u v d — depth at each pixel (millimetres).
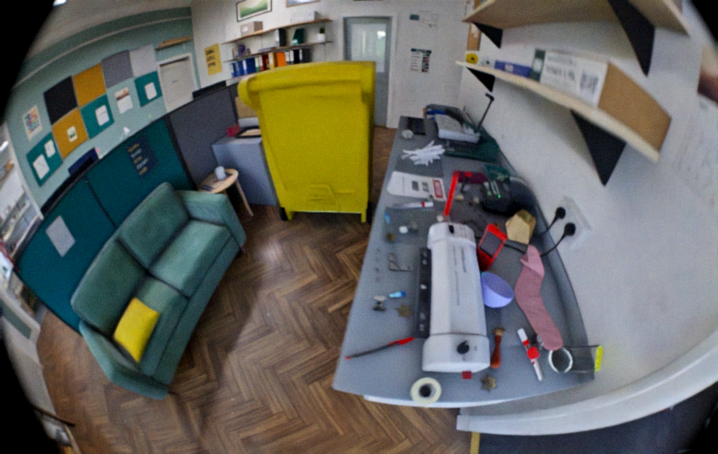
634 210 258
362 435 826
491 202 711
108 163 686
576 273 450
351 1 2325
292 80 1006
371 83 1016
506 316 461
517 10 463
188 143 1420
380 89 3492
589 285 387
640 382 121
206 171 1727
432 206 759
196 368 949
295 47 2965
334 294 1474
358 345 422
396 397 343
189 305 1009
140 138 914
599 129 281
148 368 583
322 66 1055
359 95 1191
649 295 185
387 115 3724
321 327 1294
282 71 1055
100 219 680
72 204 433
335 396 986
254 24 2405
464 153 1051
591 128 288
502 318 458
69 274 399
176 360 825
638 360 158
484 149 1017
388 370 384
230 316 1271
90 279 497
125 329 578
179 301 905
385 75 3281
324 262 1668
